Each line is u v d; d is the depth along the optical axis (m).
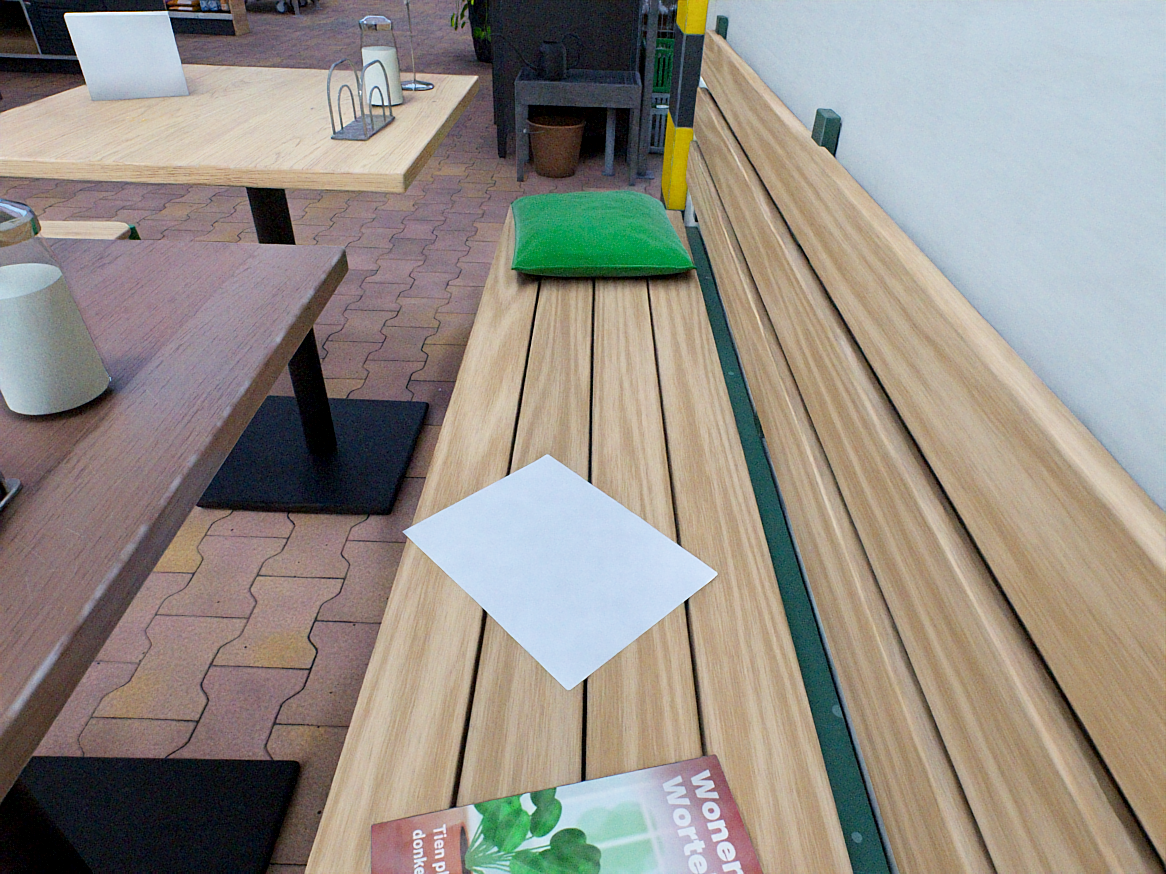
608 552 0.809
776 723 0.645
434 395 1.879
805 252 0.762
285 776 1.024
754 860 0.546
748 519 0.861
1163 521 0.301
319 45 6.253
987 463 0.406
